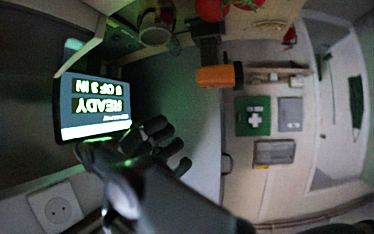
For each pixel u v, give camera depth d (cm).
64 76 18.5
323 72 153.4
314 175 157.5
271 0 15.1
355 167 74.0
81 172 17.3
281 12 17.6
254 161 102.5
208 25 24.5
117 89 34.0
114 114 33.2
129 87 39.0
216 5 14.6
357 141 77.7
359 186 53.1
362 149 60.4
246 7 14.0
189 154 46.5
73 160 33.0
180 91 45.6
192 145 45.8
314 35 105.9
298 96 89.3
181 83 45.3
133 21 22.9
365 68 47.1
